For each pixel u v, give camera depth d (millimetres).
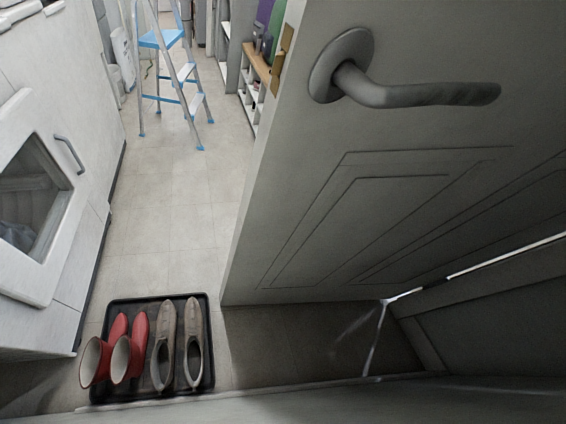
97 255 1039
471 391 437
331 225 418
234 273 618
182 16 2958
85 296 882
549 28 181
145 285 1009
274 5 1381
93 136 1080
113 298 974
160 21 4394
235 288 733
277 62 208
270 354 832
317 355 827
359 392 556
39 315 621
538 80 215
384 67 201
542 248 512
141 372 785
